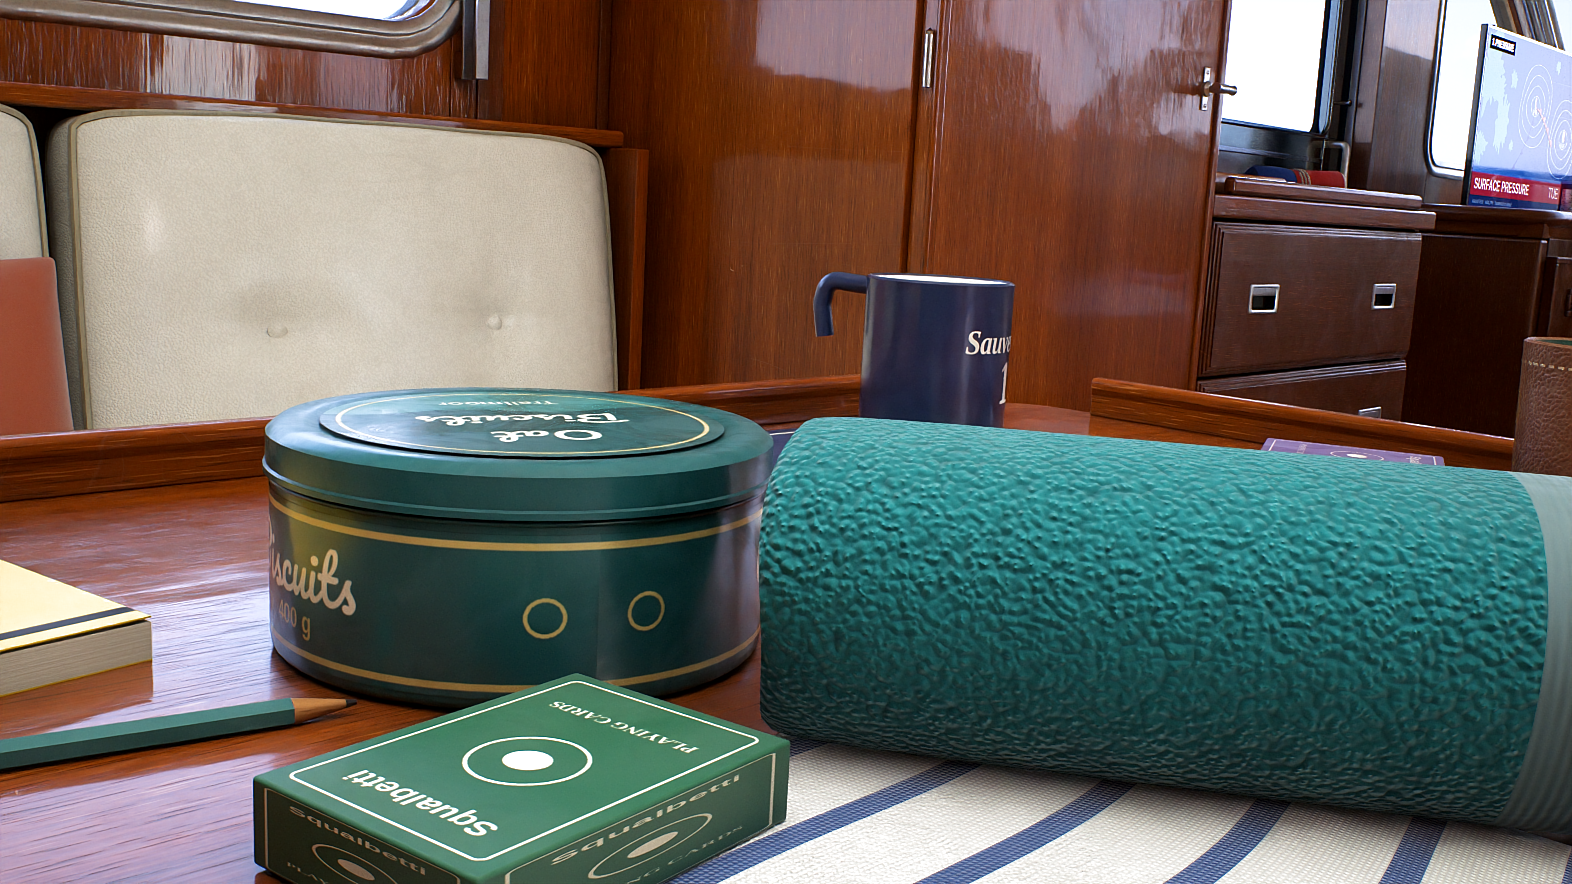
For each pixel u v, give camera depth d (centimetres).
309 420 42.7
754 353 163.6
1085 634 33.0
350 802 28.0
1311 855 32.5
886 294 77.4
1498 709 31.4
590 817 27.9
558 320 160.5
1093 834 33.0
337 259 140.4
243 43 145.2
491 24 164.6
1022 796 35.0
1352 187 335.0
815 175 155.0
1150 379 181.5
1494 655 31.2
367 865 27.0
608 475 38.0
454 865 25.6
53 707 37.2
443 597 37.8
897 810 33.8
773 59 157.9
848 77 150.6
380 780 29.1
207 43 142.7
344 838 27.3
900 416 77.5
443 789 28.8
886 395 77.9
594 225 165.0
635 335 170.0
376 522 38.0
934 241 146.9
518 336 157.1
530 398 49.0
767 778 31.9
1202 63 178.8
